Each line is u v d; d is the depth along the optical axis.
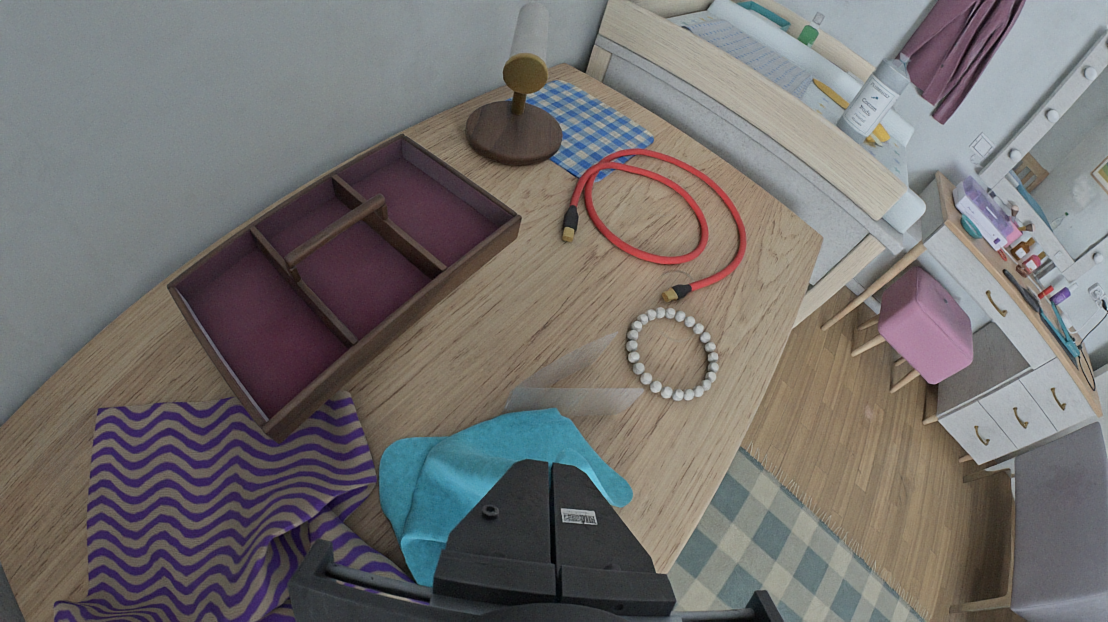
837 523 1.186
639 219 0.454
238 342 0.248
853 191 0.520
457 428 0.300
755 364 0.385
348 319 0.276
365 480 0.243
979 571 1.138
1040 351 0.931
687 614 0.112
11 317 0.183
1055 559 0.711
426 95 0.476
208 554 0.195
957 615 1.022
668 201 0.482
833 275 0.620
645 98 0.660
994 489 1.389
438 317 0.344
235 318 0.256
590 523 0.147
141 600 0.170
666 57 0.583
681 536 0.288
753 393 0.367
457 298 0.357
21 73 0.120
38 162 0.160
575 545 0.134
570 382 0.338
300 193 0.296
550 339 0.355
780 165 0.582
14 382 0.201
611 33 0.610
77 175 0.194
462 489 0.262
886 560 1.131
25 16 0.103
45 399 0.213
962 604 0.993
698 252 0.436
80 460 0.204
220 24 0.226
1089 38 0.556
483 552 0.124
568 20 0.582
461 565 0.108
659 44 0.576
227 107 0.280
